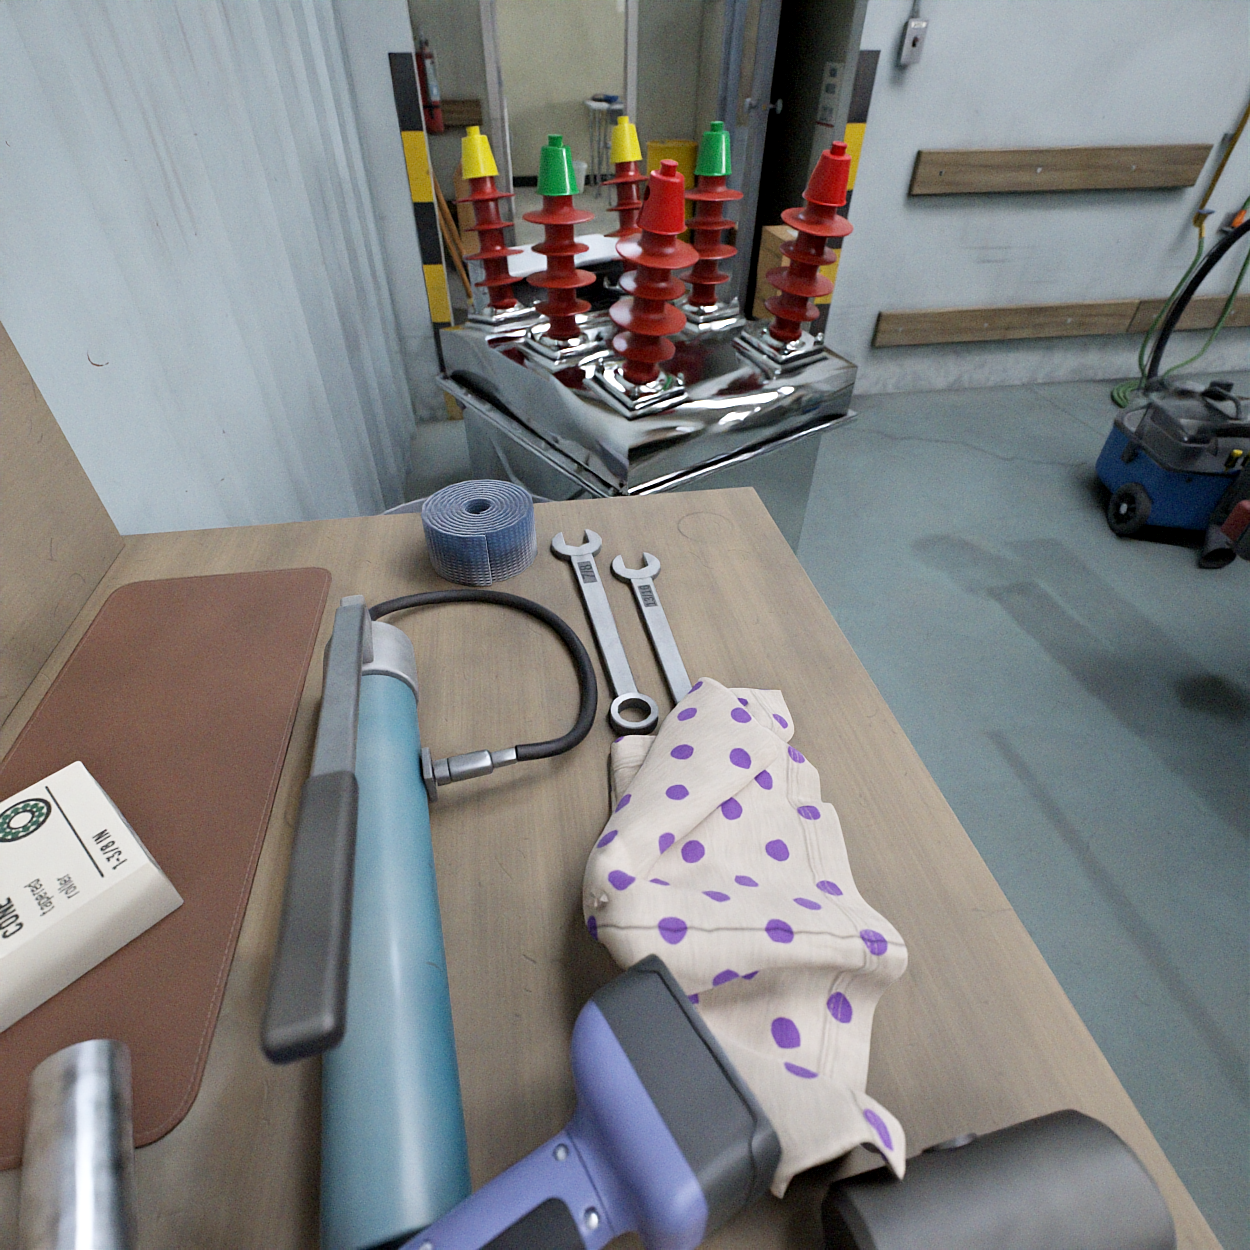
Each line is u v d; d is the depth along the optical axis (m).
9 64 0.621
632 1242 0.277
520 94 6.937
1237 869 1.368
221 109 1.117
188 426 0.893
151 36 0.874
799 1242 0.277
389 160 2.345
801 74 3.198
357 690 0.350
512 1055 0.328
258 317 1.191
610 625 0.554
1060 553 2.198
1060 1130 0.267
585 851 0.410
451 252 2.976
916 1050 0.329
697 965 0.307
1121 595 2.033
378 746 0.398
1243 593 2.039
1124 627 1.924
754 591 0.600
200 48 1.057
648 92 4.703
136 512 0.753
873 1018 0.340
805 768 0.437
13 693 0.497
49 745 0.468
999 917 0.379
